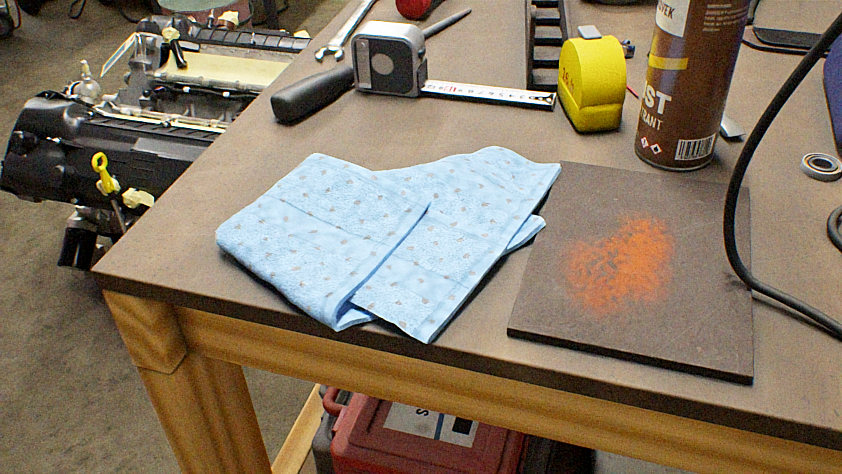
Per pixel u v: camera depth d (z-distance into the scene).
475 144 0.658
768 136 0.651
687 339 0.463
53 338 1.805
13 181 1.555
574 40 0.652
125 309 0.566
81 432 1.587
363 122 0.695
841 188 0.589
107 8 3.410
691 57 0.550
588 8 0.877
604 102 0.646
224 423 0.709
